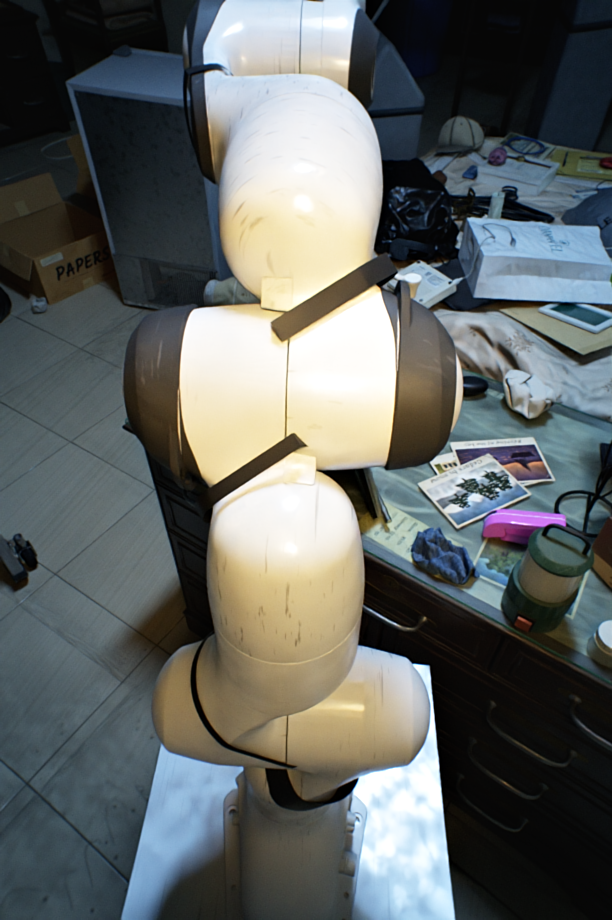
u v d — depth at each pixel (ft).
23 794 4.678
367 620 3.601
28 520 6.437
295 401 1.177
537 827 3.953
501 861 4.392
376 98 8.864
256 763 1.798
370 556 3.068
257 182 1.140
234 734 1.656
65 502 6.603
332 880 2.346
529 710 3.177
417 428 1.204
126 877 4.328
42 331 8.768
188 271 8.460
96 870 4.359
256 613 1.223
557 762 3.143
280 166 1.134
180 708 1.757
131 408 1.244
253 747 1.739
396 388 1.178
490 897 4.263
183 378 1.195
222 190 1.243
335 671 1.452
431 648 3.375
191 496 3.937
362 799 2.744
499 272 5.913
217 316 1.239
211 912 2.486
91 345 8.550
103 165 7.729
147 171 7.619
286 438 1.192
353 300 1.220
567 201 7.901
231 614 1.270
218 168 1.550
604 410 5.163
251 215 1.151
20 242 9.771
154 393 1.202
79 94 7.221
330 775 1.849
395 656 1.911
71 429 7.384
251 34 1.865
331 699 1.756
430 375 1.183
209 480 1.270
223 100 1.483
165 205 7.869
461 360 5.823
